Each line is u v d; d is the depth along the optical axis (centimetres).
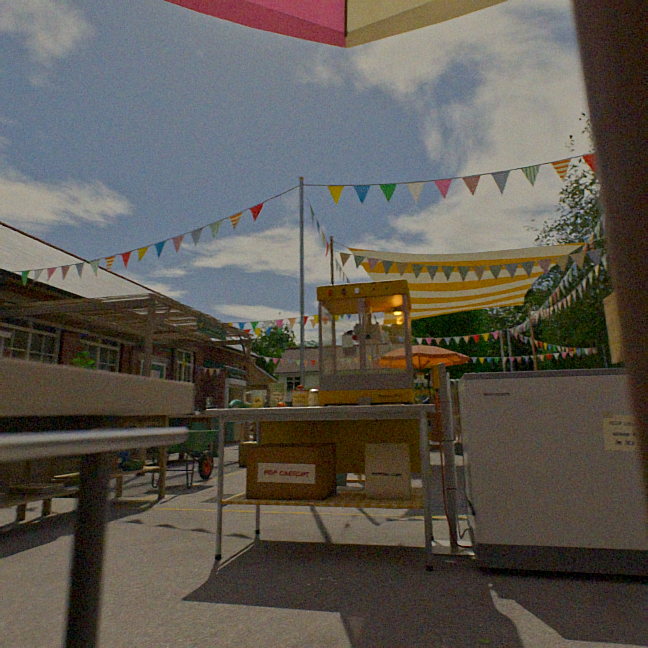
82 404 33.2
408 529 286.2
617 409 200.9
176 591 188.3
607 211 8.7
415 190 496.7
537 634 146.3
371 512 339.5
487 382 215.1
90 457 41.9
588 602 170.6
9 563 229.8
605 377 204.4
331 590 186.7
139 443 29.8
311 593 183.8
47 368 30.4
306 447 238.6
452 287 648.1
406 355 230.5
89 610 39.7
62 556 240.4
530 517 200.2
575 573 202.0
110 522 320.1
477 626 152.6
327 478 243.0
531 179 467.9
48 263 986.0
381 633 148.7
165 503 390.6
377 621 157.6
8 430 44.5
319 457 236.4
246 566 219.0
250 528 295.6
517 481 204.1
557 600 172.9
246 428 938.0
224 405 1343.2
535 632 147.7
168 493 444.5
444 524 297.9
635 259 7.9
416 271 505.7
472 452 211.2
